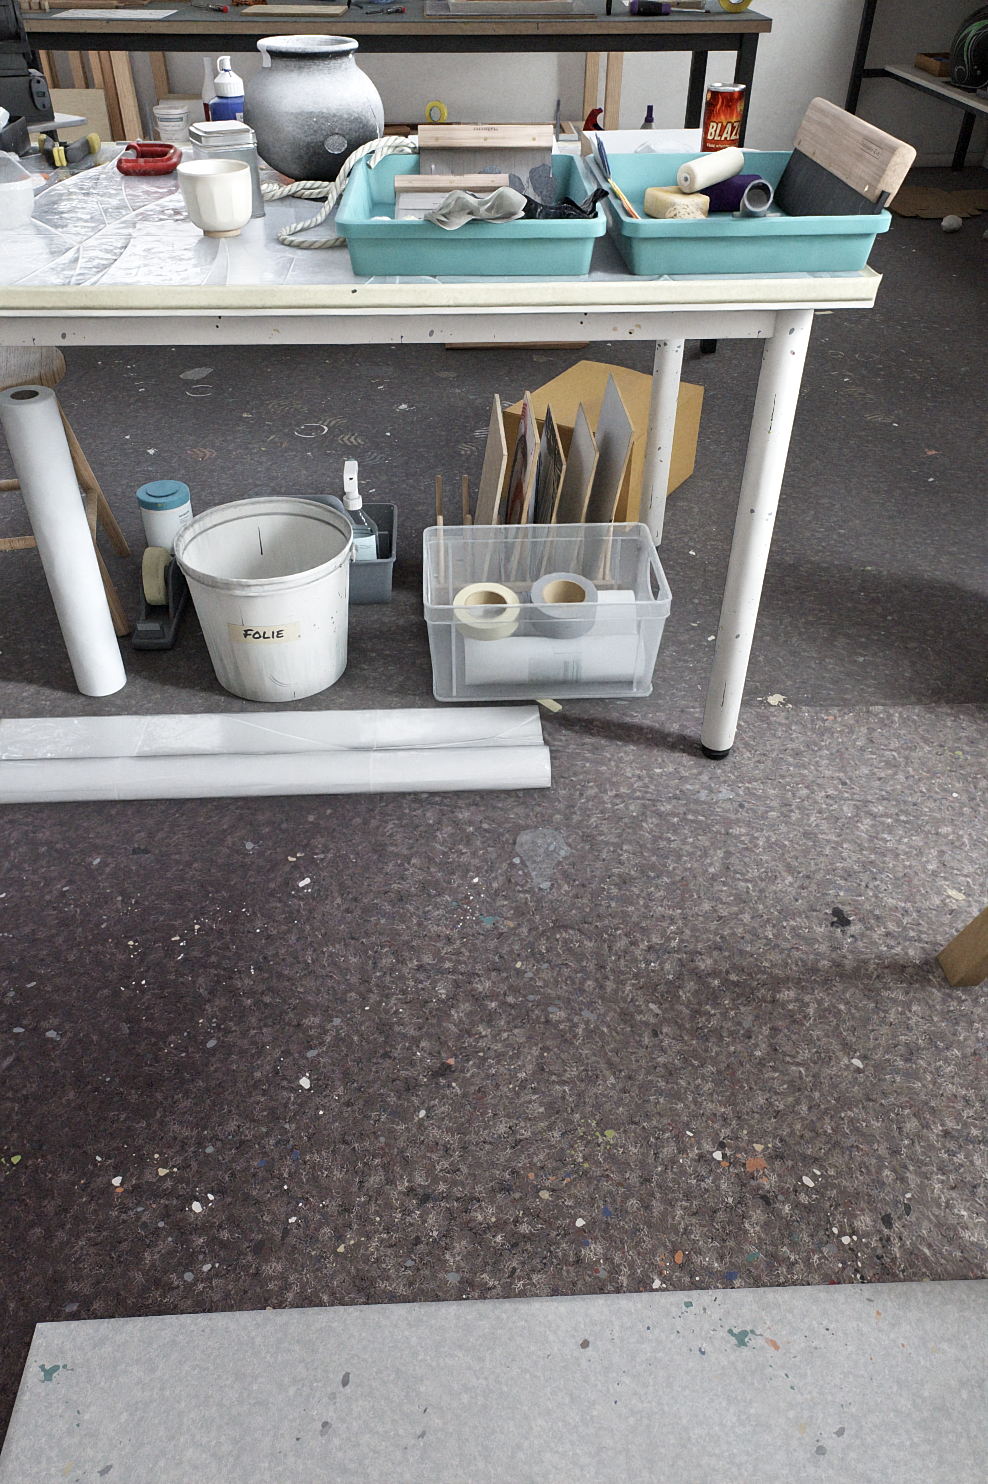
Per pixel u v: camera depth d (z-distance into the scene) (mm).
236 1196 1141
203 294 1195
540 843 1559
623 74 4877
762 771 1687
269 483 2491
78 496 1651
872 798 1638
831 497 2440
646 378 2448
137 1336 1031
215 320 1270
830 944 1412
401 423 2769
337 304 1208
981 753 1723
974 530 2315
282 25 2622
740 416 2808
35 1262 1088
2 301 1192
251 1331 1034
